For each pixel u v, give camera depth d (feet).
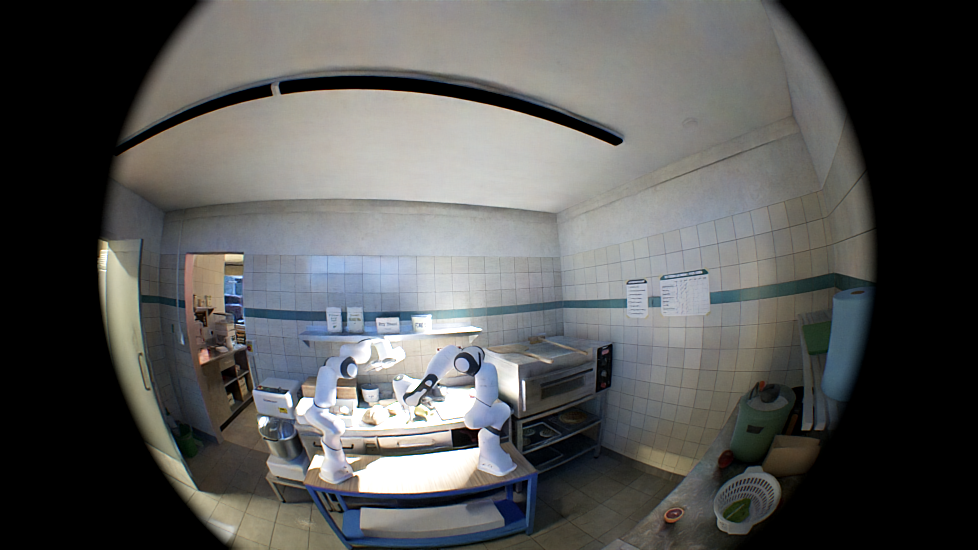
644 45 1.881
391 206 7.021
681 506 1.097
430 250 7.314
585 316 7.811
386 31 1.821
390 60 2.301
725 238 3.731
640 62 2.204
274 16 0.899
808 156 1.306
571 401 5.909
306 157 4.036
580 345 6.596
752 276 3.078
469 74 2.758
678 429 4.080
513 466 3.595
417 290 7.025
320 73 2.112
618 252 6.673
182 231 3.694
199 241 4.140
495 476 3.333
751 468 0.738
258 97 1.870
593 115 3.597
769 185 2.511
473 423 3.629
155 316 2.340
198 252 4.141
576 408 7.304
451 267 7.491
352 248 6.454
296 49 1.567
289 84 1.954
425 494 2.796
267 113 2.416
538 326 8.347
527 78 2.854
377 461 3.520
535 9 1.681
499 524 3.195
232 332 7.608
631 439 5.357
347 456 3.443
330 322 5.476
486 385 3.815
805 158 1.404
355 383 5.233
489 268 7.943
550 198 7.689
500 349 6.917
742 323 3.205
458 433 5.354
